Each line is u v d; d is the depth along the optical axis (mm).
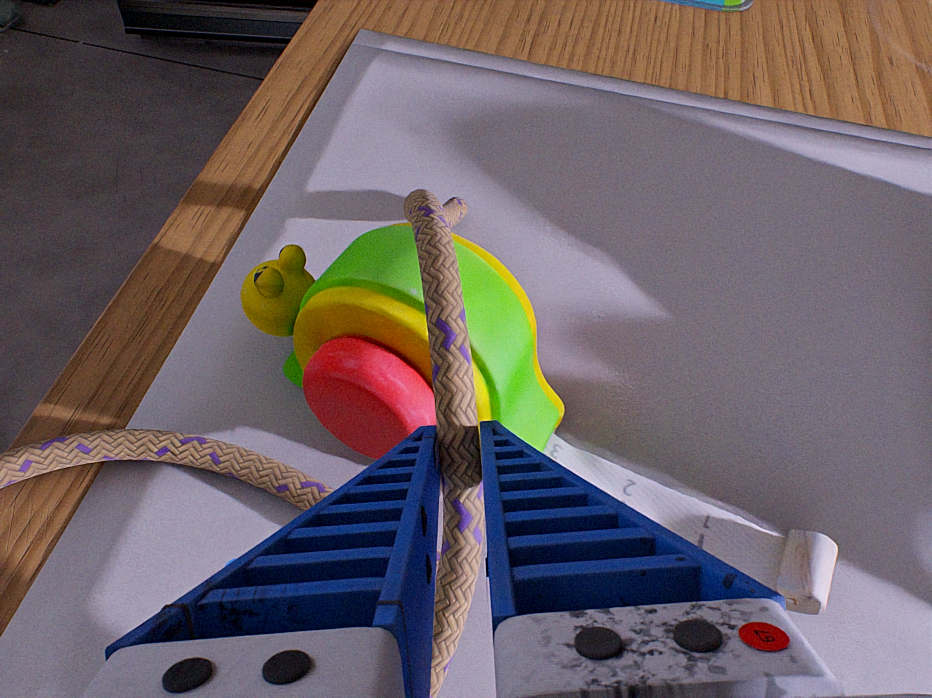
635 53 394
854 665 204
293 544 103
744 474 239
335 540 103
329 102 342
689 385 259
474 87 360
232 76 1648
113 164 1436
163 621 80
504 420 206
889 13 447
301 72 356
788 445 247
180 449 217
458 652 197
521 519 103
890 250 313
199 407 236
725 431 248
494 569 86
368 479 130
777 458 244
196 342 252
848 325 284
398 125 336
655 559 86
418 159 322
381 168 316
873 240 316
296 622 85
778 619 71
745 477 238
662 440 244
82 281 1250
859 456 247
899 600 217
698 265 297
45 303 1215
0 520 209
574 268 290
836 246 311
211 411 235
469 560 161
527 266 288
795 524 229
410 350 190
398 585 84
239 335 255
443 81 360
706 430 248
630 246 300
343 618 85
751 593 76
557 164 329
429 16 399
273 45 1702
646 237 304
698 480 236
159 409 234
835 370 269
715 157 342
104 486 217
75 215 1343
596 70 381
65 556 203
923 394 266
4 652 188
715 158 342
